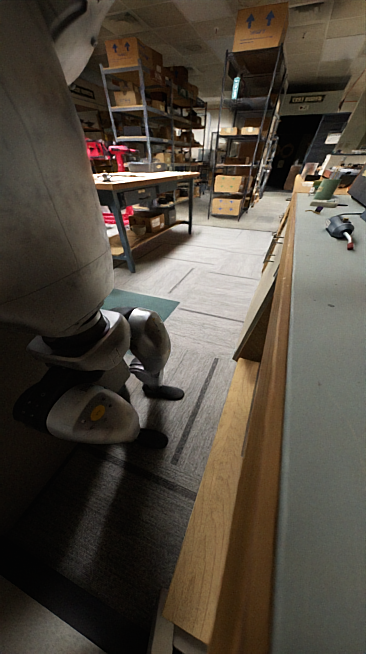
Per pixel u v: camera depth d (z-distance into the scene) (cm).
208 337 122.1
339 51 348.2
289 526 8.4
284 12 185.5
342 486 9.4
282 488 9.4
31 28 10.3
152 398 90.8
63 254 15.9
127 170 581.3
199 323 132.4
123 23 282.1
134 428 40.3
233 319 135.9
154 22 279.1
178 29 293.7
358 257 31.7
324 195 73.5
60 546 56.0
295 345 16.6
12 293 13.7
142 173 206.2
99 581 51.4
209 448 75.2
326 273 27.2
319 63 393.1
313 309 20.6
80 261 18.0
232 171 625.6
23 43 9.8
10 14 9.2
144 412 85.7
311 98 488.2
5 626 37.3
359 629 6.6
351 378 14.1
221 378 99.3
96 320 27.0
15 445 45.1
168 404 88.6
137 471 69.6
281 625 6.6
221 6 248.0
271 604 6.9
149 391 90.3
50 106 11.4
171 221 256.9
